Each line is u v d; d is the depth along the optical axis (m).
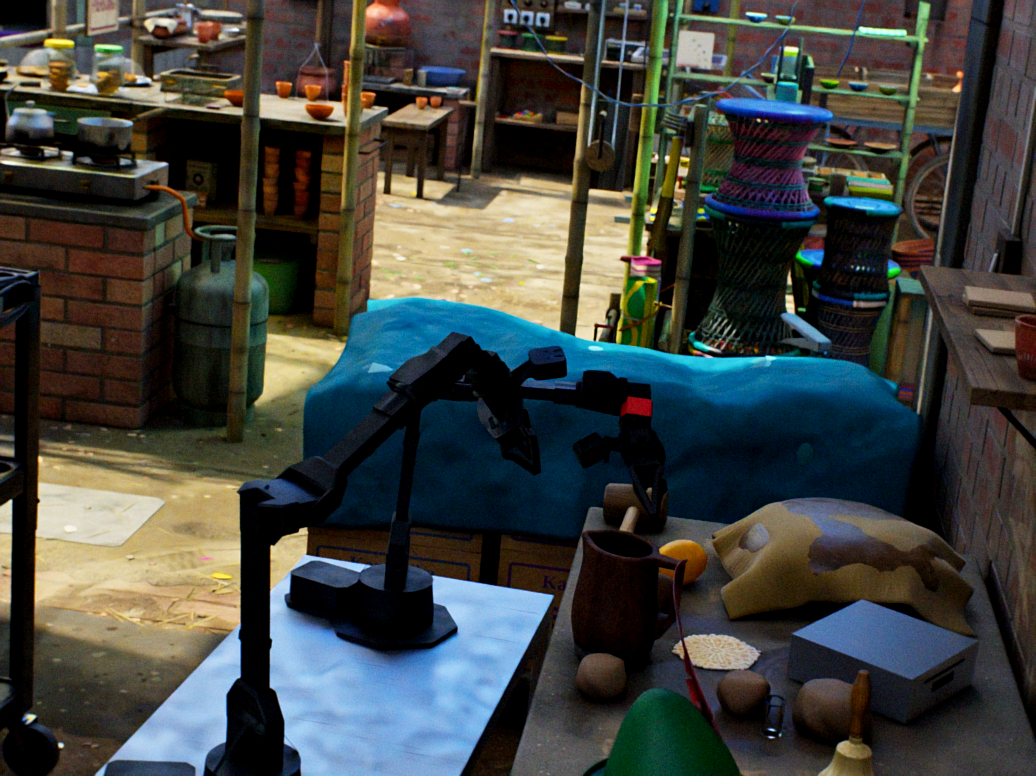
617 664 2.472
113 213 5.747
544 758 2.293
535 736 2.350
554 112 11.896
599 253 9.508
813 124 5.483
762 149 5.515
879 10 11.670
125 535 5.006
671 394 3.789
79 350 5.875
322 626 2.934
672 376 3.888
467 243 9.458
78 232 5.767
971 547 3.380
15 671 3.659
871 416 3.746
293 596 3.005
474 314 4.276
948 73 11.714
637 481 2.750
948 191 4.152
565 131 12.137
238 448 5.833
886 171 11.928
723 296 5.691
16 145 5.994
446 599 3.089
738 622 2.782
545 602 3.115
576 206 5.534
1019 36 3.558
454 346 2.322
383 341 4.077
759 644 2.707
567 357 3.968
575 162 5.508
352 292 7.655
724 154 6.419
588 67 5.422
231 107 7.396
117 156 6.101
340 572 3.023
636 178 6.886
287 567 4.887
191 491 5.402
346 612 2.975
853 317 5.609
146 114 6.117
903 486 3.747
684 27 10.881
